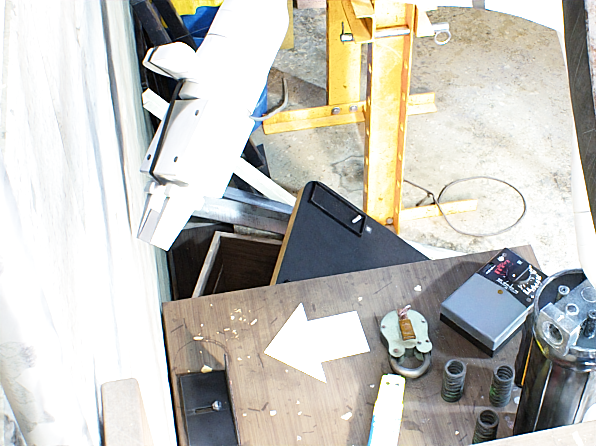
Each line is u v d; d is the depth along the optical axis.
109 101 0.980
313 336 1.433
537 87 3.049
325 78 3.032
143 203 1.456
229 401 1.356
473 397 1.381
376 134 2.424
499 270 1.475
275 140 2.852
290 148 2.834
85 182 0.628
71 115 0.585
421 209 2.660
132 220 1.093
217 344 1.418
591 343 1.106
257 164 2.753
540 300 1.141
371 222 2.283
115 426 0.488
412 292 1.493
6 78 0.374
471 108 2.974
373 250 2.247
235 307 1.461
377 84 2.313
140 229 1.021
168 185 0.982
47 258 0.403
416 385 1.390
